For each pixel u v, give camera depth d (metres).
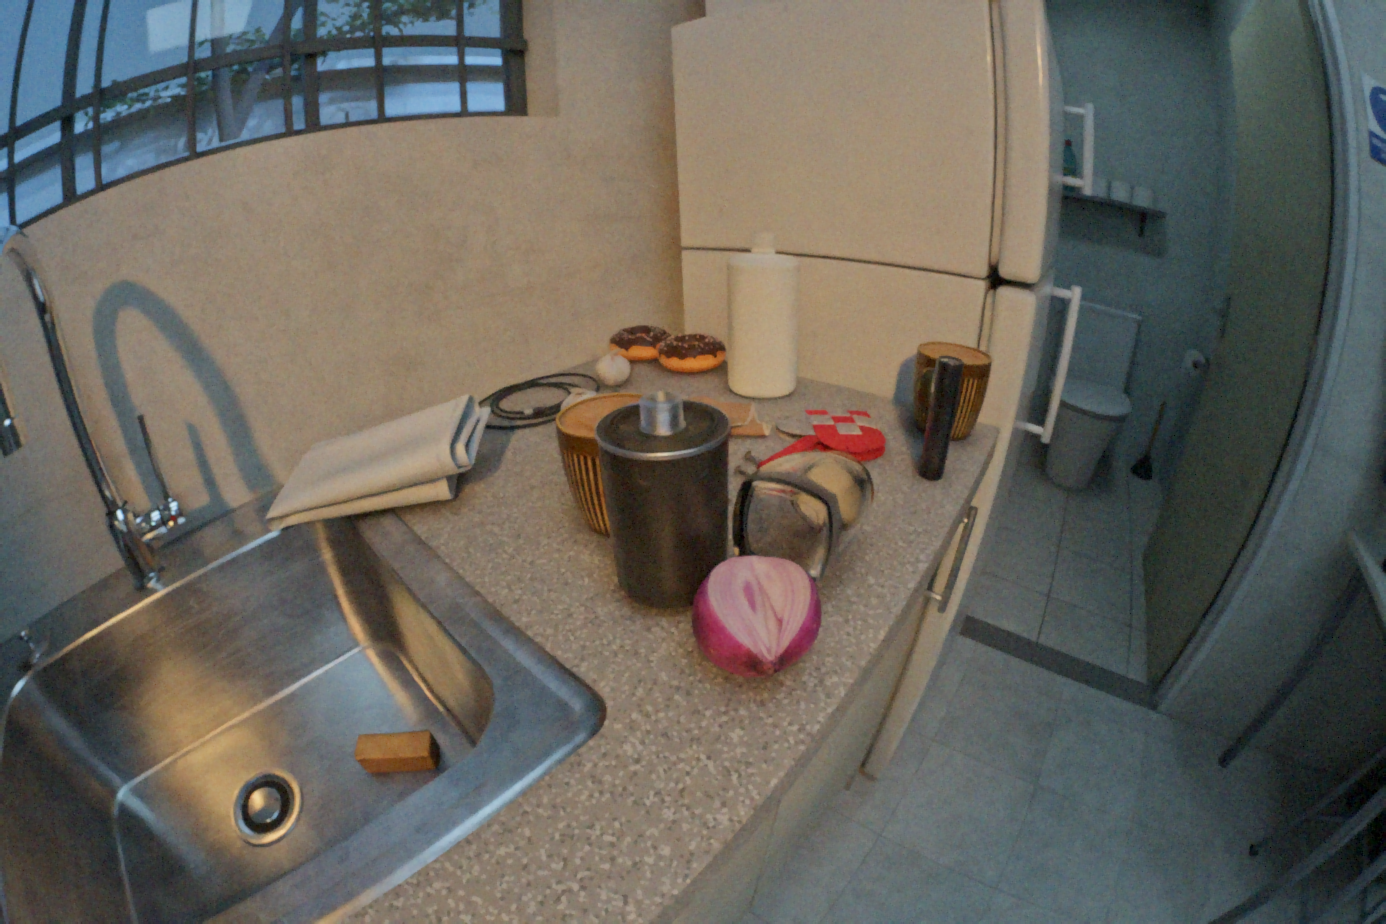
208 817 0.286
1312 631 0.589
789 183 0.626
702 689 0.278
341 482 0.410
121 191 0.264
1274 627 0.682
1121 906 0.570
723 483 0.302
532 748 0.241
